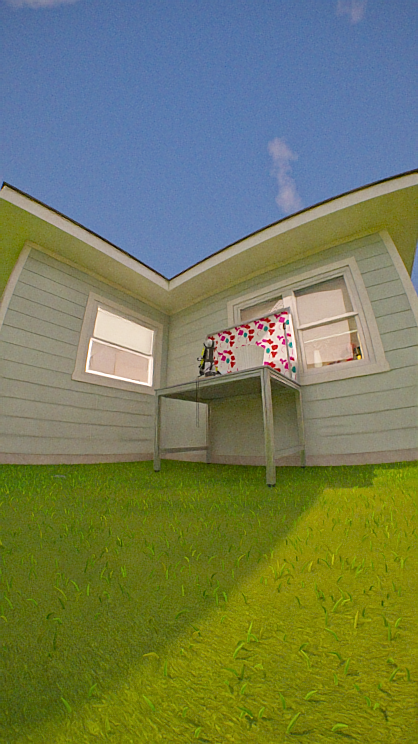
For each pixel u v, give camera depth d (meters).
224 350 2.855
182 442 3.043
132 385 2.951
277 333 2.439
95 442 2.386
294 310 2.435
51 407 2.047
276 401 2.352
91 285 2.639
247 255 2.567
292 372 2.248
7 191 1.392
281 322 2.433
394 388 1.678
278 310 2.455
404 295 1.726
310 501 0.899
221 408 2.762
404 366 1.652
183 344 3.423
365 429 1.768
